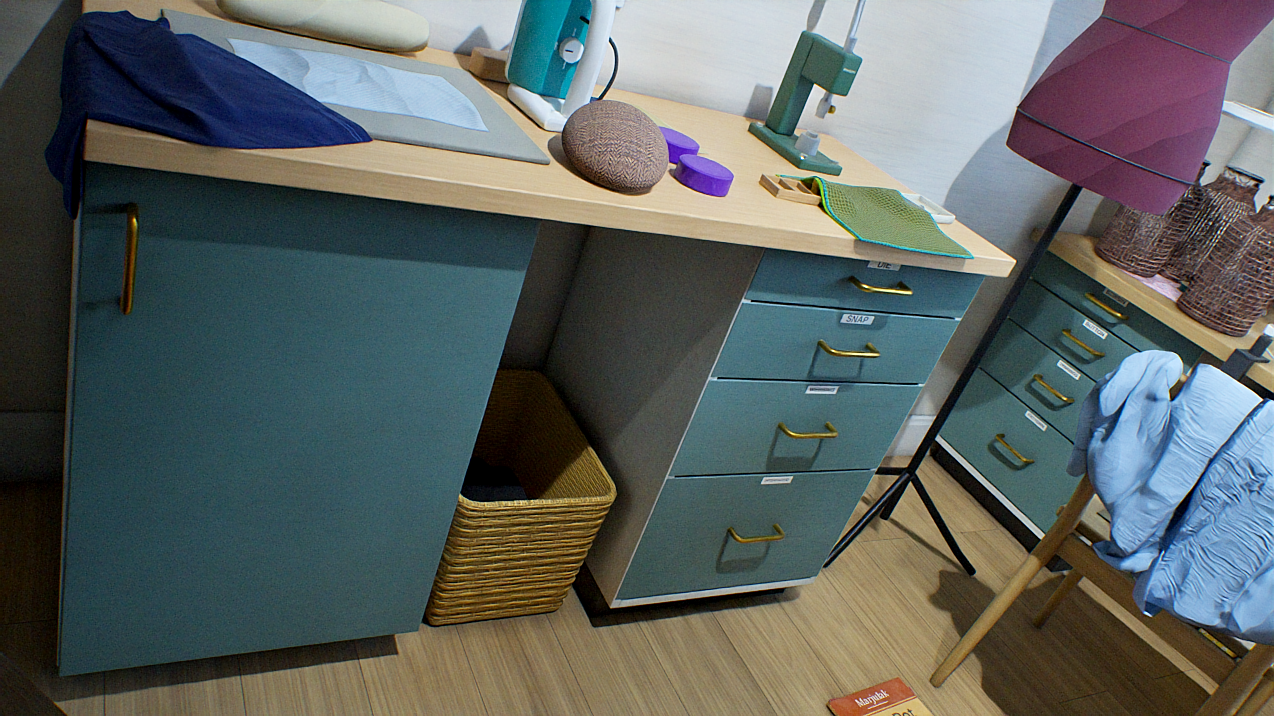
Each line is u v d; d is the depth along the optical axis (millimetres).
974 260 1534
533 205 1117
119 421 1091
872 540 2340
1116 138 1748
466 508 1492
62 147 913
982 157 2224
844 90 1621
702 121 1705
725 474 1644
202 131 924
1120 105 1738
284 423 1188
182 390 1102
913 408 2695
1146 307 2196
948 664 1925
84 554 1172
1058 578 2478
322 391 1186
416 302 1170
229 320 1077
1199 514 1477
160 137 901
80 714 1313
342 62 1261
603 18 1272
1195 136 1725
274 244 1049
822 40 1636
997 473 2583
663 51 1704
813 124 1948
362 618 1452
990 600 2286
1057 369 2438
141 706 1351
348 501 1306
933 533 2464
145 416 1101
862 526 2202
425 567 1447
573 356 1874
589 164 1190
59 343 1536
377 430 1258
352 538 1349
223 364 1106
